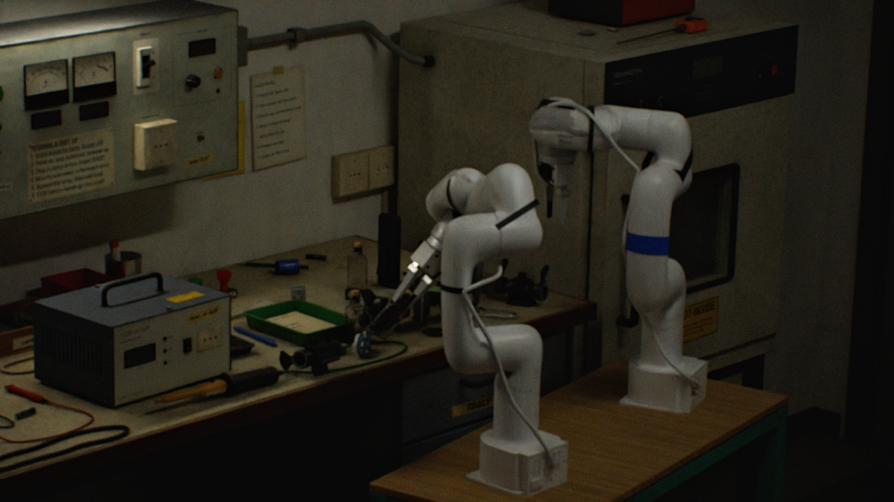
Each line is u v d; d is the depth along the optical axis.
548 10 5.501
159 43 4.768
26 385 4.469
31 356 4.608
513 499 4.398
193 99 4.858
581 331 5.229
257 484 5.023
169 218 5.107
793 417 6.873
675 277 4.806
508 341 4.387
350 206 5.476
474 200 4.471
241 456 5.042
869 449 6.826
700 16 5.536
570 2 5.455
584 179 5.135
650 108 5.153
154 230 5.085
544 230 5.219
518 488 4.422
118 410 4.350
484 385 4.783
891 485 6.548
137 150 4.769
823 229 6.802
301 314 4.872
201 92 4.869
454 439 4.813
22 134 4.580
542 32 5.317
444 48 5.324
